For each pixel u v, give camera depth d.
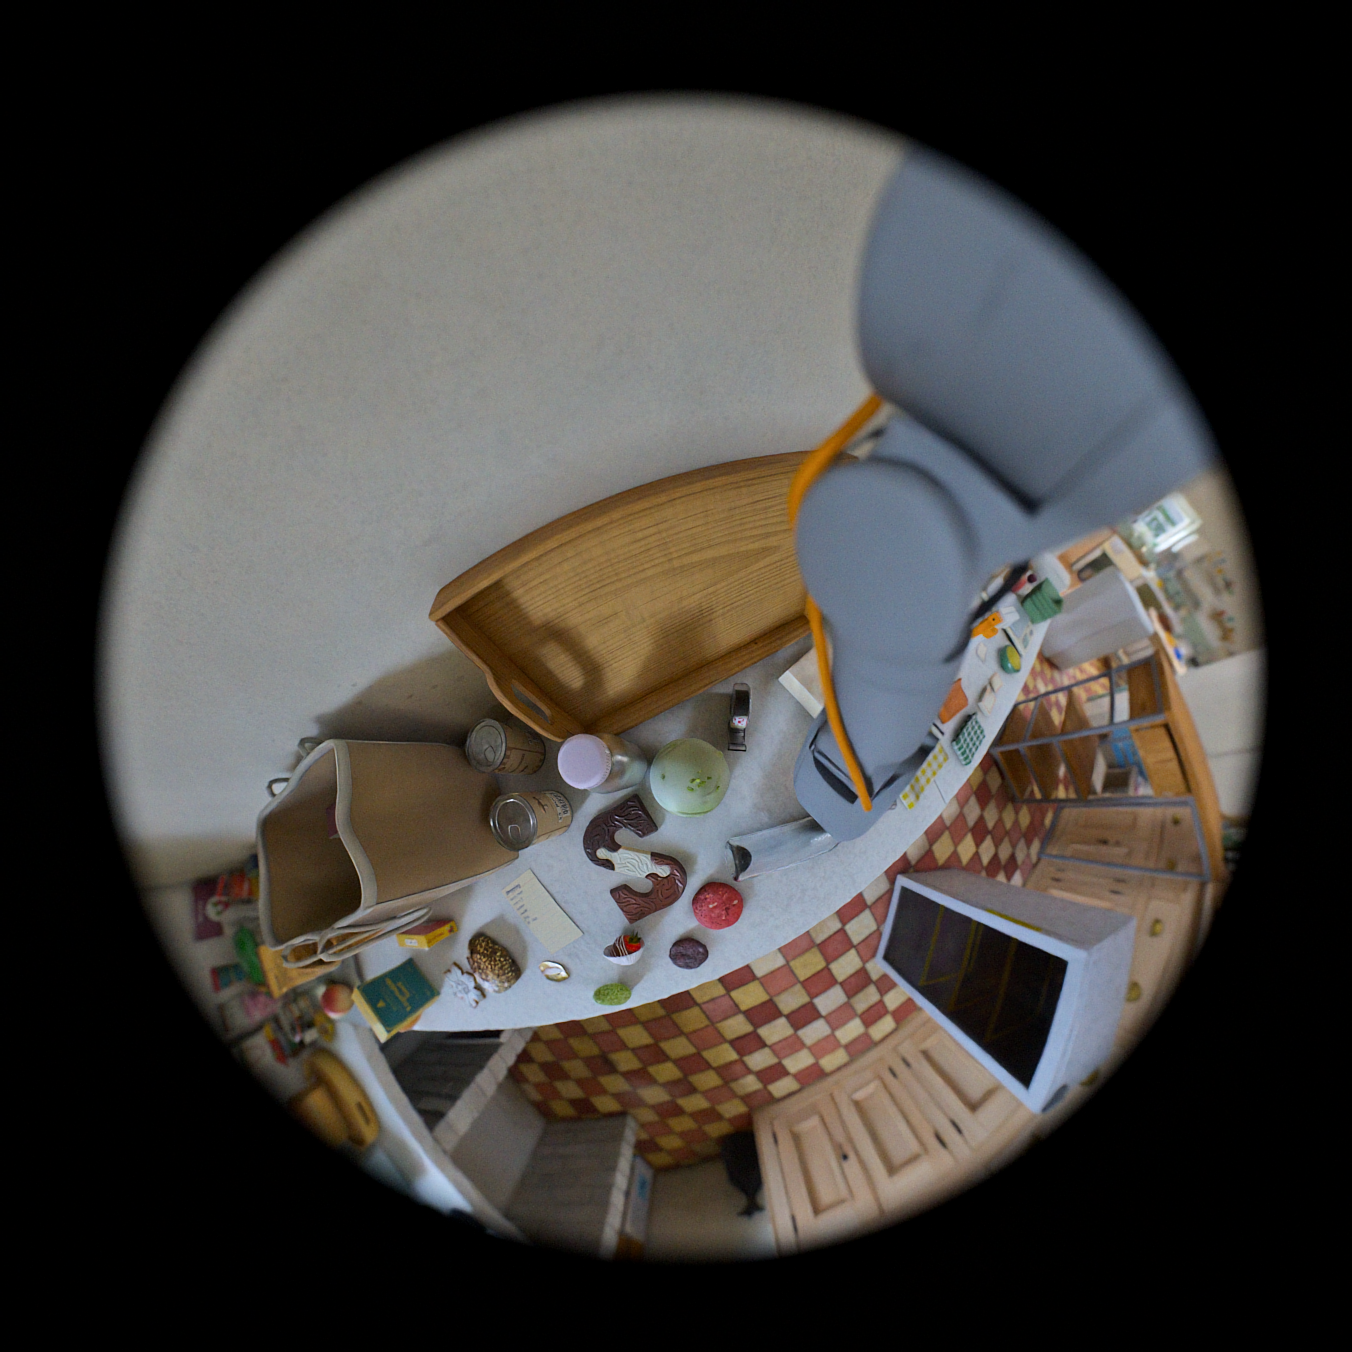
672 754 0.337
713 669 0.433
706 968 0.278
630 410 0.138
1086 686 1.107
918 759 0.127
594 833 0.352
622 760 0.276
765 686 0.436
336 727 0.184
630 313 0.077
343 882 0.184
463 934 0.279
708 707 0.427
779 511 0.277
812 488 0.066
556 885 0.329
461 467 0.113
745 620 0.404
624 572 0.255
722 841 0.355
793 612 0.450
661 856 0.344
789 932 0.295
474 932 0.283
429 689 0.255
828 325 0.101
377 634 0.158
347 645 0.140
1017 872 0.744
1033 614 0.454
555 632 0.266
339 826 0.115
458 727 0.357
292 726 0.133
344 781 0.133
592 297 0.063
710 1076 0.526
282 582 0.070
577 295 0.059
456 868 0.213
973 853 0.852
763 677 0.442
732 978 0.767
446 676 0.258
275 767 0.136
